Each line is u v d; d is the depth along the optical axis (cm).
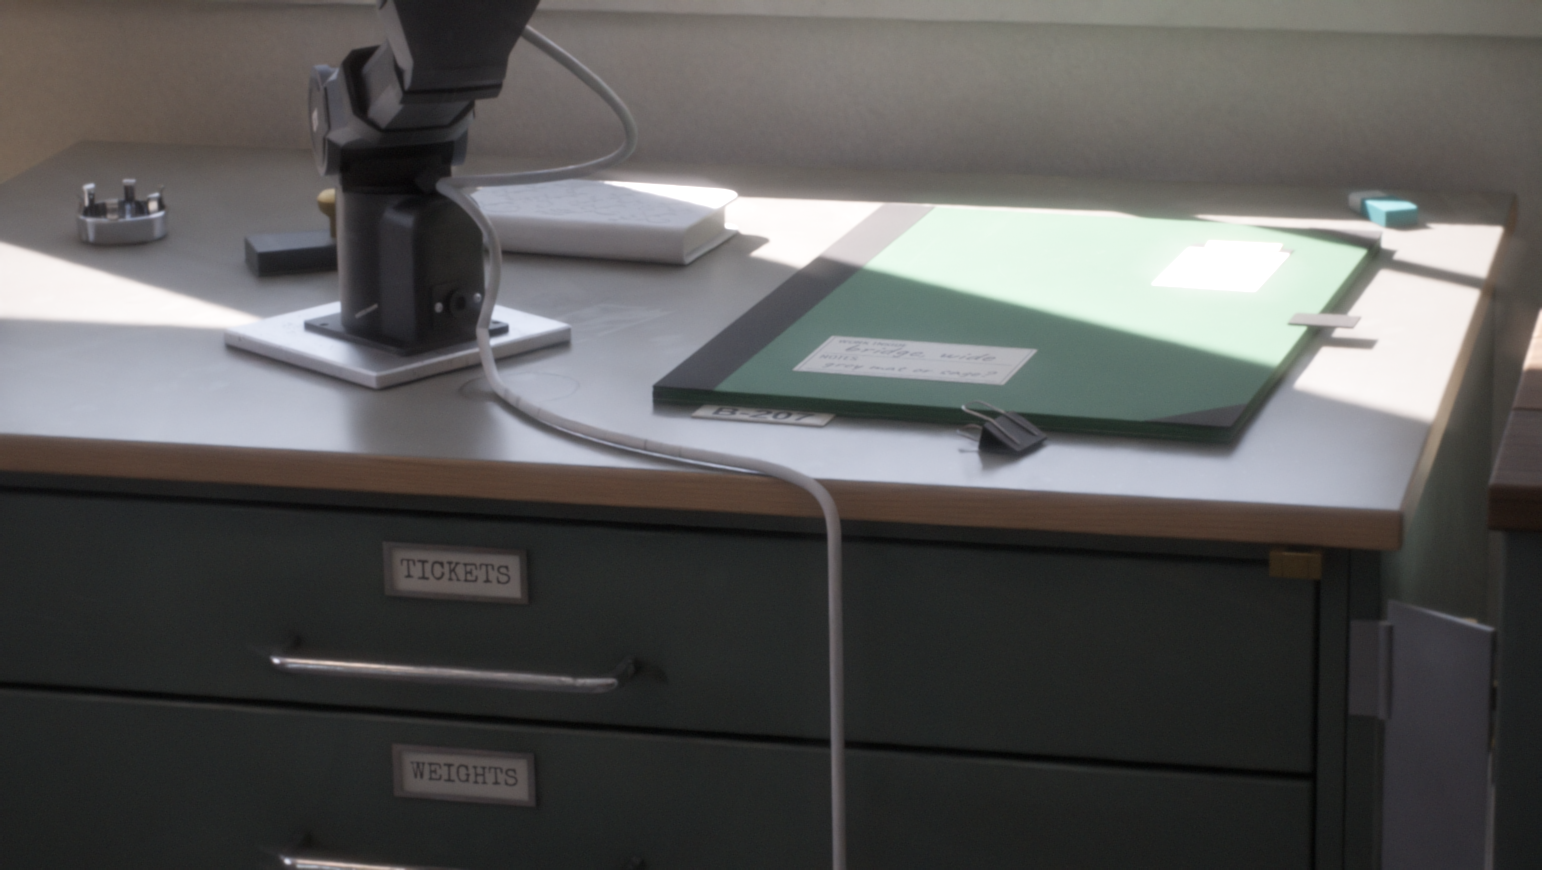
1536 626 204.9
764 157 294.6
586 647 226.5
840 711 220.3
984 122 289.9
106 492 232.4
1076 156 289.0
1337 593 215.2
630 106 296.0
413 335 240.7
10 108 307.9
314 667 226.3
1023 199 277.4
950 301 249.0
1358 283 254.8
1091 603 218.7
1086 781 221.5
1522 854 208.2
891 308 247.7
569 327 245.5
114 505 231.2
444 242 240.1
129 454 228.5
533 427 229.1
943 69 289.6
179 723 234.0
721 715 225.7
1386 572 217.2
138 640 233.2
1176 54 285.3
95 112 306.3
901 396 229.9
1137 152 287.8
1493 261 259.9
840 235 269.0
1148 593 217.8
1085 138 288.5
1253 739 218.5
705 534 223.2
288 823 234.0
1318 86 283.5
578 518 224.5
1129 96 286.9
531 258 265.0
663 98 295.2
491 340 242.6
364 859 233.4
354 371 237.7
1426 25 279.2
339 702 231.2
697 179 284.9
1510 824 208.0
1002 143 290.0
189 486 229.7
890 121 291.6
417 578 227.8
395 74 221.3
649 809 228.2
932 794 223.9
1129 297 249.0
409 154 241.1
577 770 228.7
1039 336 241.1
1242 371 233.2
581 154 297.9
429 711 230.0
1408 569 228.7
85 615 233.6
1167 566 217.1
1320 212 272.2
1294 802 218.9
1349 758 217.5
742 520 222.2
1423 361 238.0
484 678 224.0
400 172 241.4
